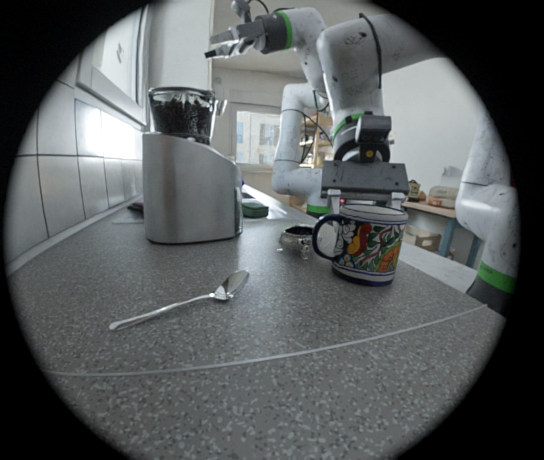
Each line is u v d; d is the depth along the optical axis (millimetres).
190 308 221
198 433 109
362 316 217
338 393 136
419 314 219
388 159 379
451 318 210
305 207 3566
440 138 1631
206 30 1060
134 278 273
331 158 3126
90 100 551
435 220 1741
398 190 331
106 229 475
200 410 123
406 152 1987
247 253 371
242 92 3246
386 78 2111
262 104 3363
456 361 154
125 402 121
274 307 229
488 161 432
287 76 3322
